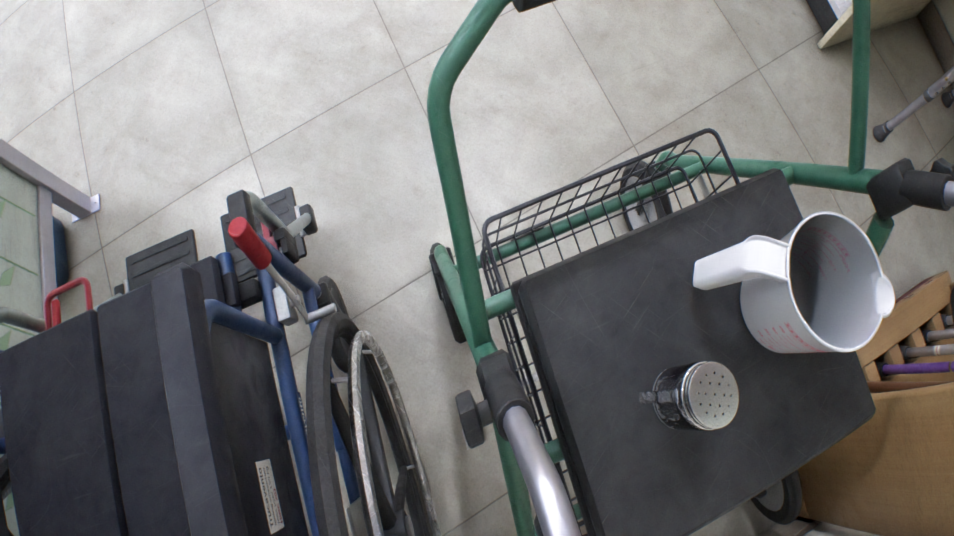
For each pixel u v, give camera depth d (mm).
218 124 1205
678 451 472
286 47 1256
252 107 1215
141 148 1191
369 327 1086
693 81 1233
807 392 484
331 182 1167
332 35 1263
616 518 458
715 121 1207
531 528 618
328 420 505
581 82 1230
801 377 488
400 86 1227
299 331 1084
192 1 1297
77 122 1212
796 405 481
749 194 536
